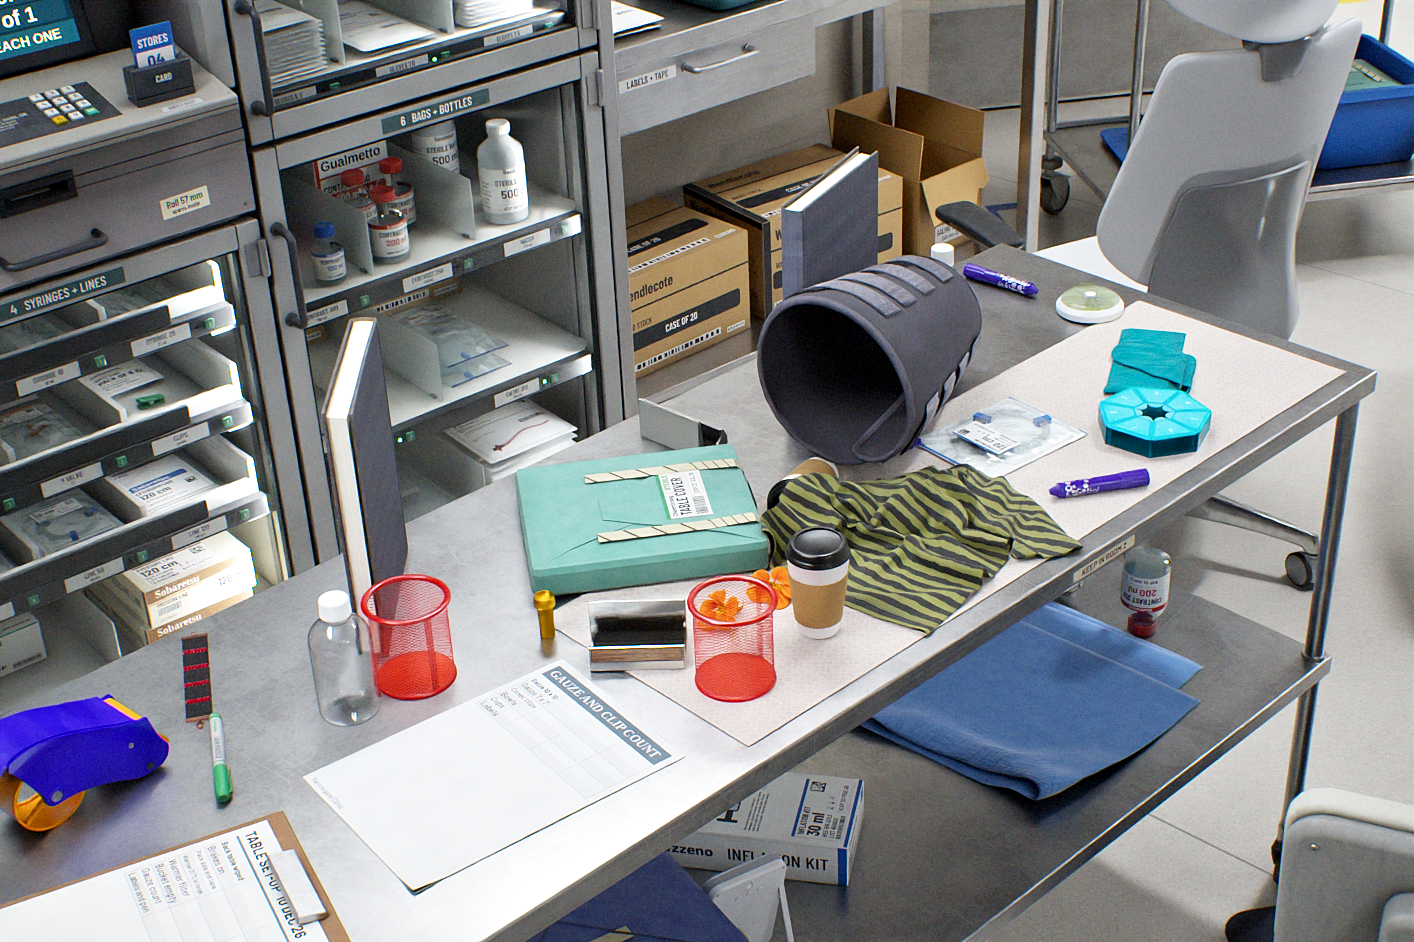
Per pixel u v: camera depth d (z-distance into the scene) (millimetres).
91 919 1719
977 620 2065
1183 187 3139
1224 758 3217
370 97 3009
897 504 2188
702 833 2375
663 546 2139
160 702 1998
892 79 4822
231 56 2851
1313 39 3046
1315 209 5127
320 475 3208
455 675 2014
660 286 3916
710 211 4204
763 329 2244
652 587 2141
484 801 1841
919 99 4499
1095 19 5761
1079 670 2716
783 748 1894
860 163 2414
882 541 2177
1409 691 3350
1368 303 4639
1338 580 3647
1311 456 4040
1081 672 2712
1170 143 3083
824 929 2307
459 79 3102
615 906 2062
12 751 1775
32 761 1784
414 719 1957
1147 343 2575
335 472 1947
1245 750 3232
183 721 1969
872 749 2592
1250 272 3246
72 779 1826
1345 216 5081
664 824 1805
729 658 2016
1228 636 2779
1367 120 4679
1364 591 3613
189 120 2747
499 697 1980
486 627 2090
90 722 1838
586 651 2045
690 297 3987
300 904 1713
